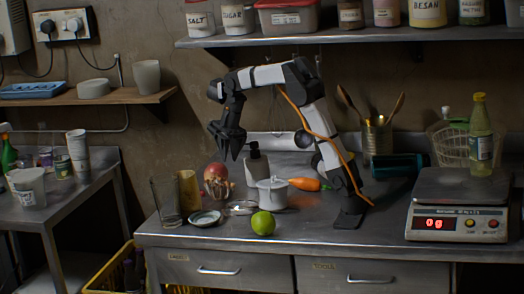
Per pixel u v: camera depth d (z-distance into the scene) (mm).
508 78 2472
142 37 2847
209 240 2216
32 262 3436
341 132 2712
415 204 2102
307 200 2379
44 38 2929
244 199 2440
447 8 2457
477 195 2045
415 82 2580
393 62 2580
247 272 2224
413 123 2633
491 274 2737
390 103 2635
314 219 2248
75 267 3061
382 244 2054
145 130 2985
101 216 3206
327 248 2102
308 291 2181
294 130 2785
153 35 2830
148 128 2978
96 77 2972
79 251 3198
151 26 2819
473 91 2526
